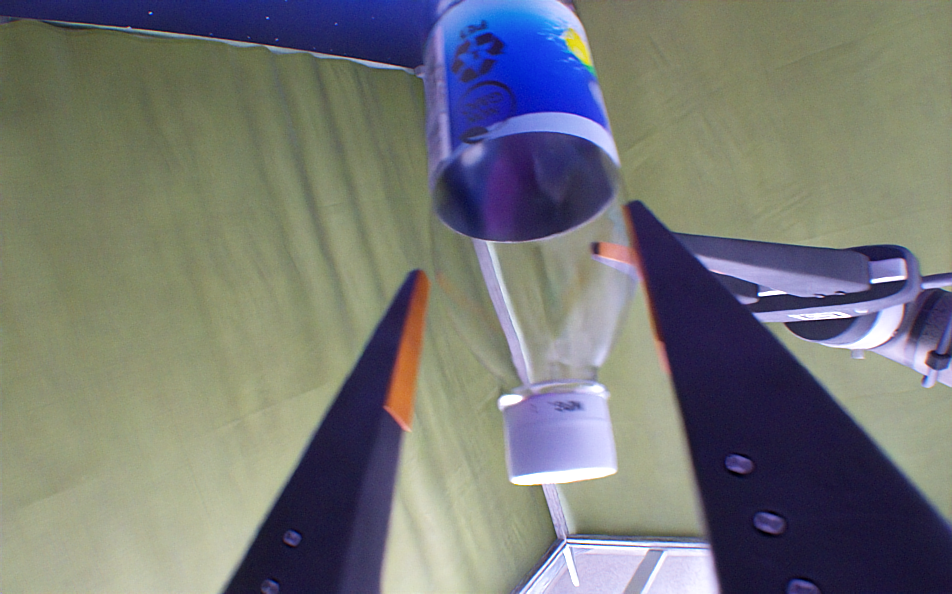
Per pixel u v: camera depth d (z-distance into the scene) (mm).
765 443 90
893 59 677
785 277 237
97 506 529
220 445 655
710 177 870
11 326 499
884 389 776
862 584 67
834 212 774
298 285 799
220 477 645
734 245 221
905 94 678
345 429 138
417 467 906
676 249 137
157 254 638
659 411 1009
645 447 1038
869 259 256
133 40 659
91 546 515
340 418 142
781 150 794
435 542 907
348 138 935
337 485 125
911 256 240
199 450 636
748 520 81
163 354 627
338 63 944
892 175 717
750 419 94
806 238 801
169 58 699
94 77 610
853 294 261
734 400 98
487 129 174
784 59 767
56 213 550
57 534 495
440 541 912
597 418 157
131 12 612
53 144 553
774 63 776
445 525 926
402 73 1080
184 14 659
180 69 708
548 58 185
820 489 80
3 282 499
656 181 922
